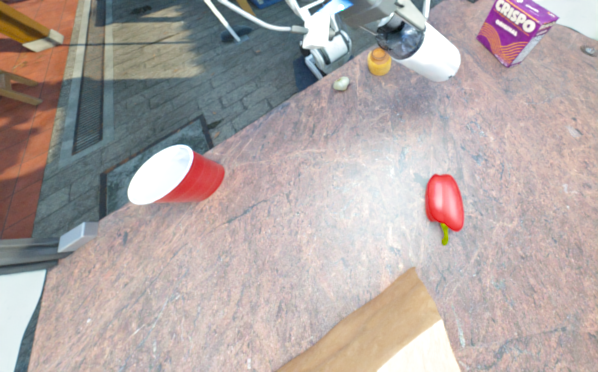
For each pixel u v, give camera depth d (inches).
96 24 78.06
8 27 61.44
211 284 12.84
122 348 11.18
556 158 18.33
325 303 12.37
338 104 21.88
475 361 11.03
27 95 52.80
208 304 12.28
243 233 14.54
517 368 10.90
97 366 10.79
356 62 26.16
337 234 14.57
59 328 11.61
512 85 23.93
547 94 23.11
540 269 13.48
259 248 14.01
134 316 11.94
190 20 80.46
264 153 18.32
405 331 6.57
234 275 13.12
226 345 11.29
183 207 15.54
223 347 11.24
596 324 11.94
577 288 12.91
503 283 13.02
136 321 11.81
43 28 67.86
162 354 11.06
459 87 23.63
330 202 15.87
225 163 17.71
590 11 29.03
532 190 16.59
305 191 16.35
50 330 11.56
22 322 11.57
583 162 18.13
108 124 50.53
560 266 13.59
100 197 40.12
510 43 24.05
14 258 11.56
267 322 11.85
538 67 25.95
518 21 22.27
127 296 12.46
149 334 11.51
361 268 13.41
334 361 7.15
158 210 15.39
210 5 60.11
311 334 11.58
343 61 44.08
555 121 20.83
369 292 12.69
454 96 22.77
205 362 10.91
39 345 11.21
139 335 11.48
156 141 47.76
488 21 26.51
